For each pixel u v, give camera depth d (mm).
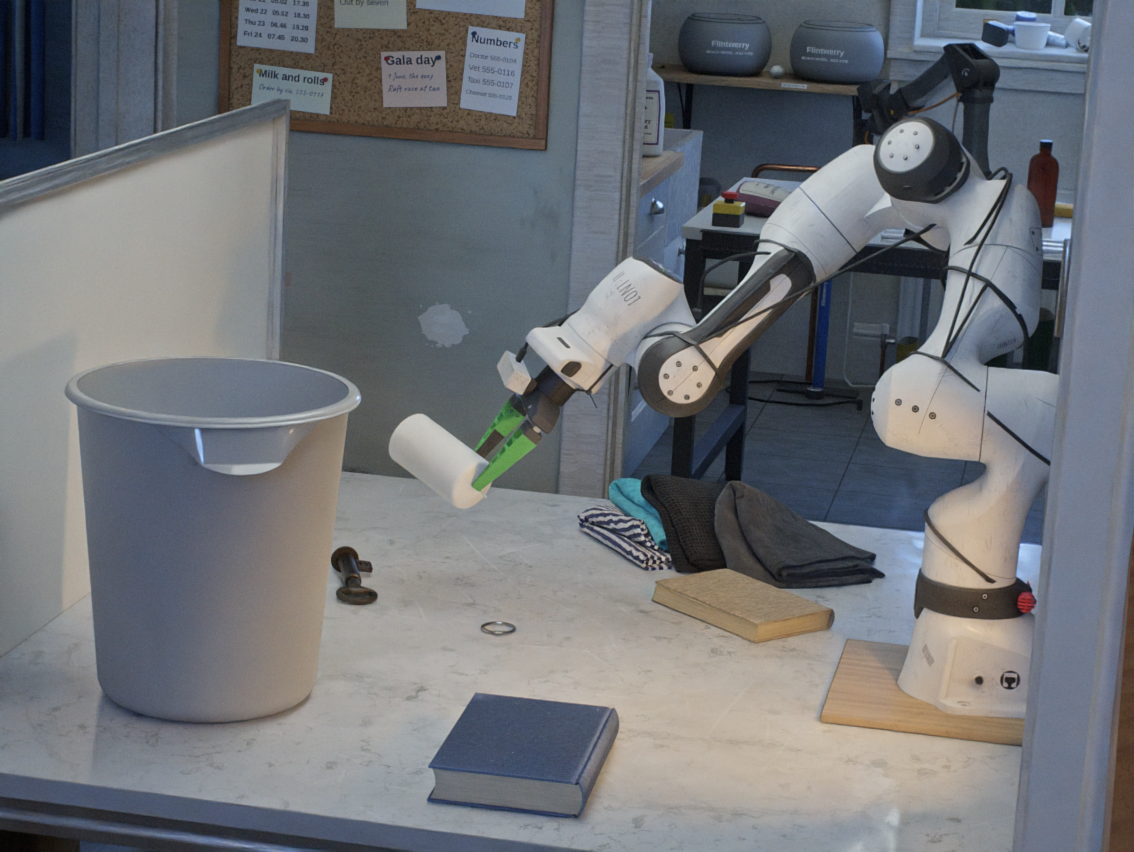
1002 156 8399
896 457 7635
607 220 4697
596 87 4642
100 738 2795
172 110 4828
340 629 3203
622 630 3260
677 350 3147
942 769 2840
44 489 3114
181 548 2776
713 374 3160
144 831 2686
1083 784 822
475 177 4742
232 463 2724
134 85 4775
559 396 3251
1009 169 8403
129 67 4770
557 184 4713
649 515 3607
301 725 2867
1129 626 721
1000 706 2993
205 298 3617
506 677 3061
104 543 2824
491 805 2659
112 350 3288
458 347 4818
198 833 2674
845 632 3301
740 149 8566
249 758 2761
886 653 3192
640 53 4680
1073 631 933
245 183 3738
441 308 4808
